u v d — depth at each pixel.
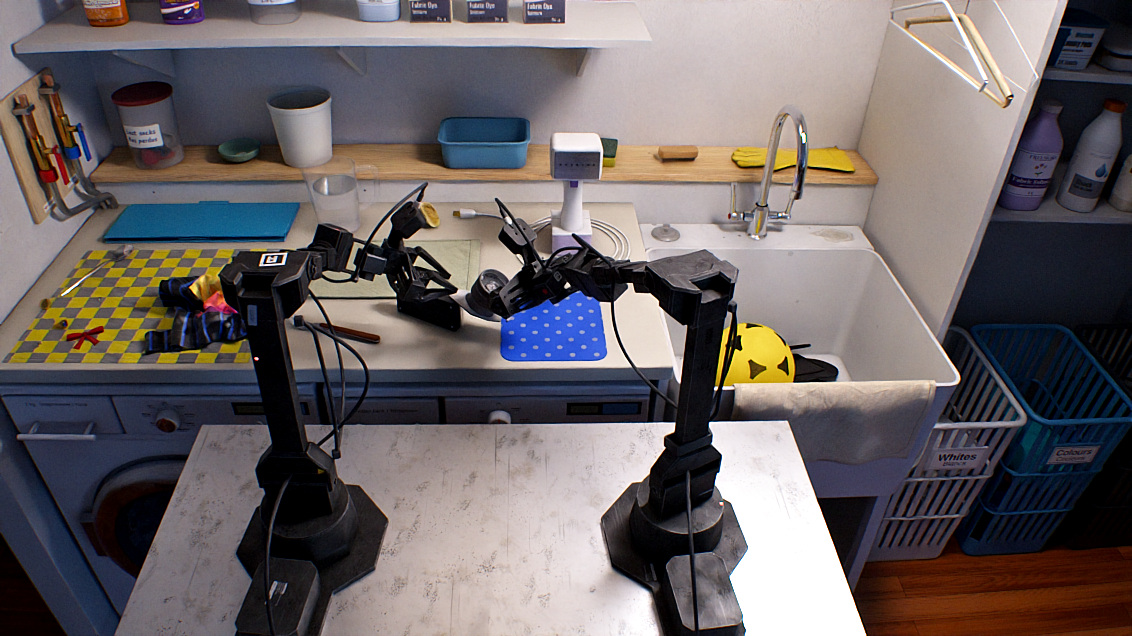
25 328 1.429
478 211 1.830
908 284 1.736
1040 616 2.018
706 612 1.005
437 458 1.278
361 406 1.443
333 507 1.082
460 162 1.810
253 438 1.298
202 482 1.217
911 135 1.711
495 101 1.889
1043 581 2.109
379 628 1.029
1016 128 1.337
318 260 0.966
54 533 1.620
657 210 1.908
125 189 1.797
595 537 1.162
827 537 1.172
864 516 1.776
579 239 1.097
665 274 0.933
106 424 1.440
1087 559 2.169
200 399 1.414
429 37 1.505
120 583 1.742
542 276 1.251
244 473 1.236
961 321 2.373
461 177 1.819
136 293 1.529
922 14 1.643
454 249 1.682
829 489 1.650
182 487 1.206
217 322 1.401
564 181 1.614
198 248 1.669
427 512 1.189
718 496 1.126
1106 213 1.778
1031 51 1.279
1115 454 1.982
